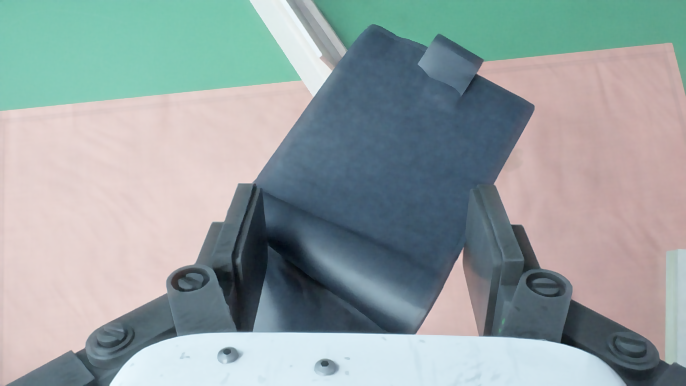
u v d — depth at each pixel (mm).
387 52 231
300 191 210
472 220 176
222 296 139
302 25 459
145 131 543
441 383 105
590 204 531
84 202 528
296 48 534
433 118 221
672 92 554
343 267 180
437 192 204
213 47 562
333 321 186
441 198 202
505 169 537
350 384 105
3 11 569
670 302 505
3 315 507
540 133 545
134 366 112
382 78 227
